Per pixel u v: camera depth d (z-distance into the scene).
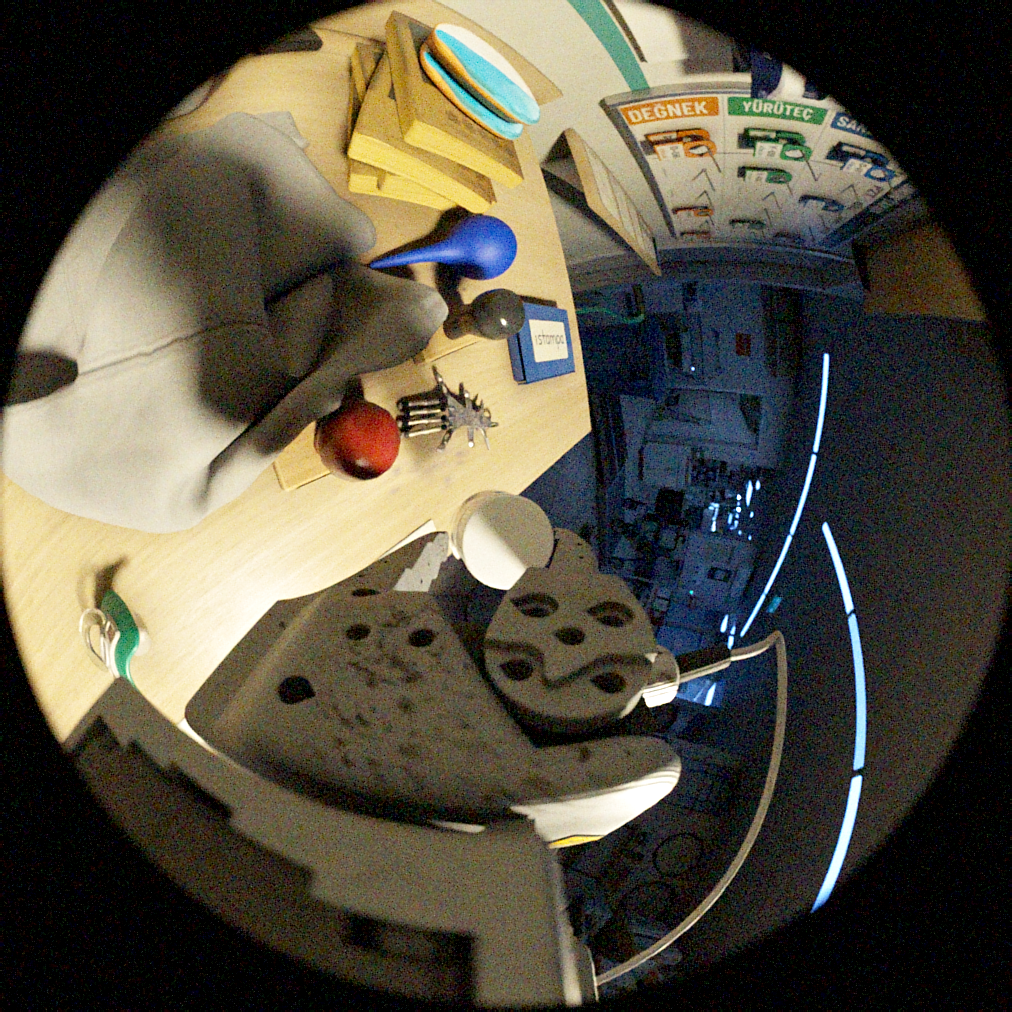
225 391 0.060
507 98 0.054
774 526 3.556
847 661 0.835
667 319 3.422
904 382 0.497
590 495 2.839
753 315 2.573
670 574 5.646
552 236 0.265
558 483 2.230
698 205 0.399
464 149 0.082
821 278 0.733
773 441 3.240
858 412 1.146
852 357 1.090
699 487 7.826
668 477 4.284
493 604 1.773
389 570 0.071
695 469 4.301
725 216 0.416
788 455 3.146
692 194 0.351
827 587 1.479
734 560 4.516
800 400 2.554
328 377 0.075
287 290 0.086
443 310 0.130
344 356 0.091
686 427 4.681
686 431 4.489
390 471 0.169
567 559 0.079
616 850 1.238
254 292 0.058
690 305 2.975
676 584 5.661
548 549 0.088
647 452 4.313
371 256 0.123
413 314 0.114
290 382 0.077
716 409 5.946
